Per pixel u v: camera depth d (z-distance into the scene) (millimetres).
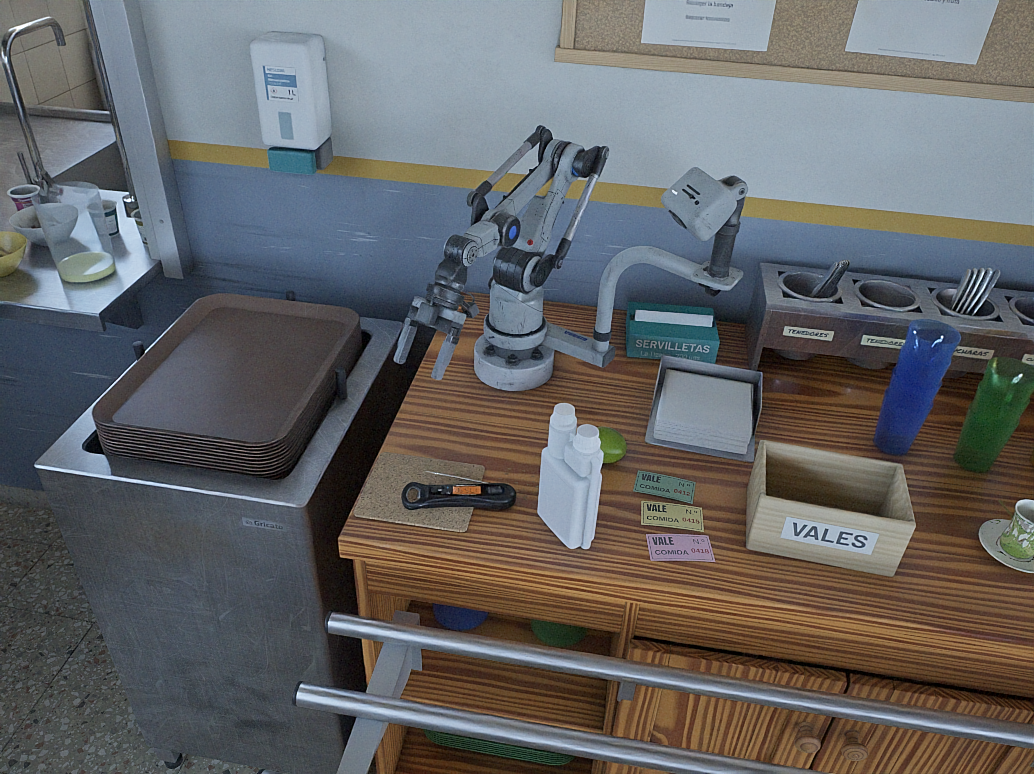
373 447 1545
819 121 1440
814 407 1438
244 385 1399
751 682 1070
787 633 1163
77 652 2011
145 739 1702
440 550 1131
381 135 1588
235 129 1630
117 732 1845
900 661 1158
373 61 1509
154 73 1591
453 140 1569
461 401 1412
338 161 1633
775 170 1501
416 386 1443
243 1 1486
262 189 1696
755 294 1564
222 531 1281
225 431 1297
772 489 1237
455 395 1426
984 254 1525
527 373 1423
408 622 1162
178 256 1763
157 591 1399
